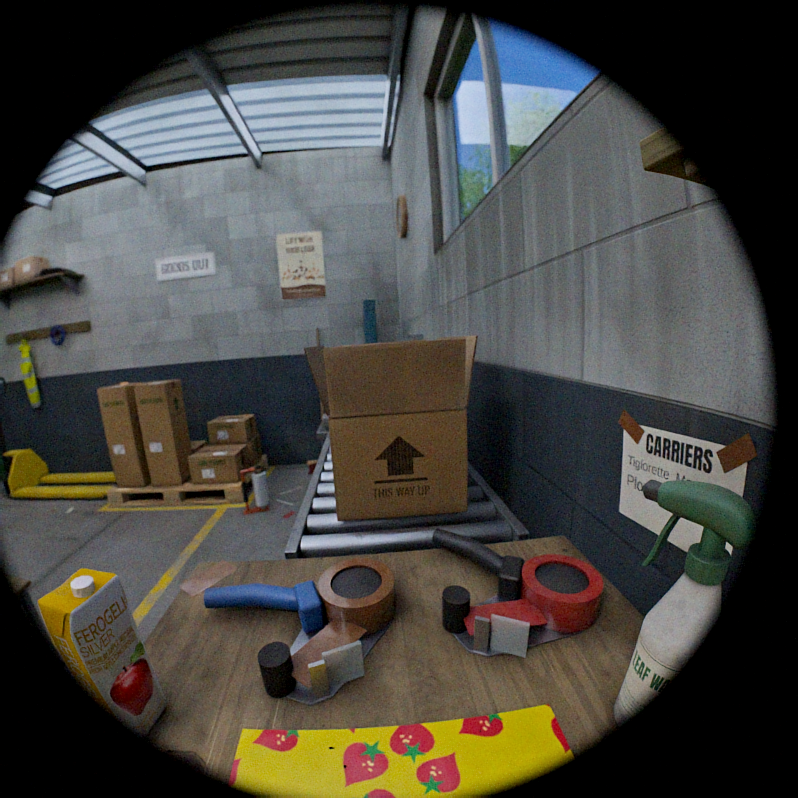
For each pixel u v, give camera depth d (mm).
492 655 415
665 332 397
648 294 419
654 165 150
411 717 344
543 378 727
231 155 3098
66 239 3124
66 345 3326
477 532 722
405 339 3023
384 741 318
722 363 319
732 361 305
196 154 3015
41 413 3448
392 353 705
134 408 2768
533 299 741
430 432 755
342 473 767
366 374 716
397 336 3419
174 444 2766
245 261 3246
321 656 403
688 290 354
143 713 305
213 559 2028
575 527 630
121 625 306
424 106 1545
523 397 830
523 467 853
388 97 2205
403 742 315
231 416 3352
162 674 399
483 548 579
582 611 423
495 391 1010
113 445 2751
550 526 728
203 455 2828
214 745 309
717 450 329
